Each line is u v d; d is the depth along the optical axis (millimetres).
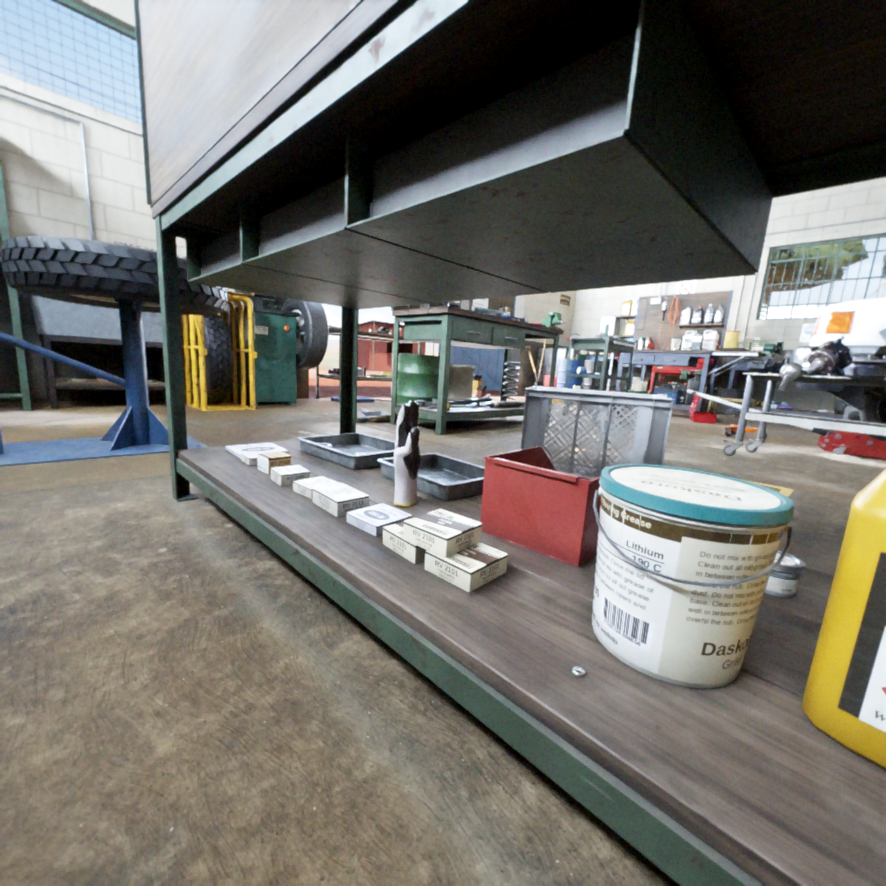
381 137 700
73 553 962
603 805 359
